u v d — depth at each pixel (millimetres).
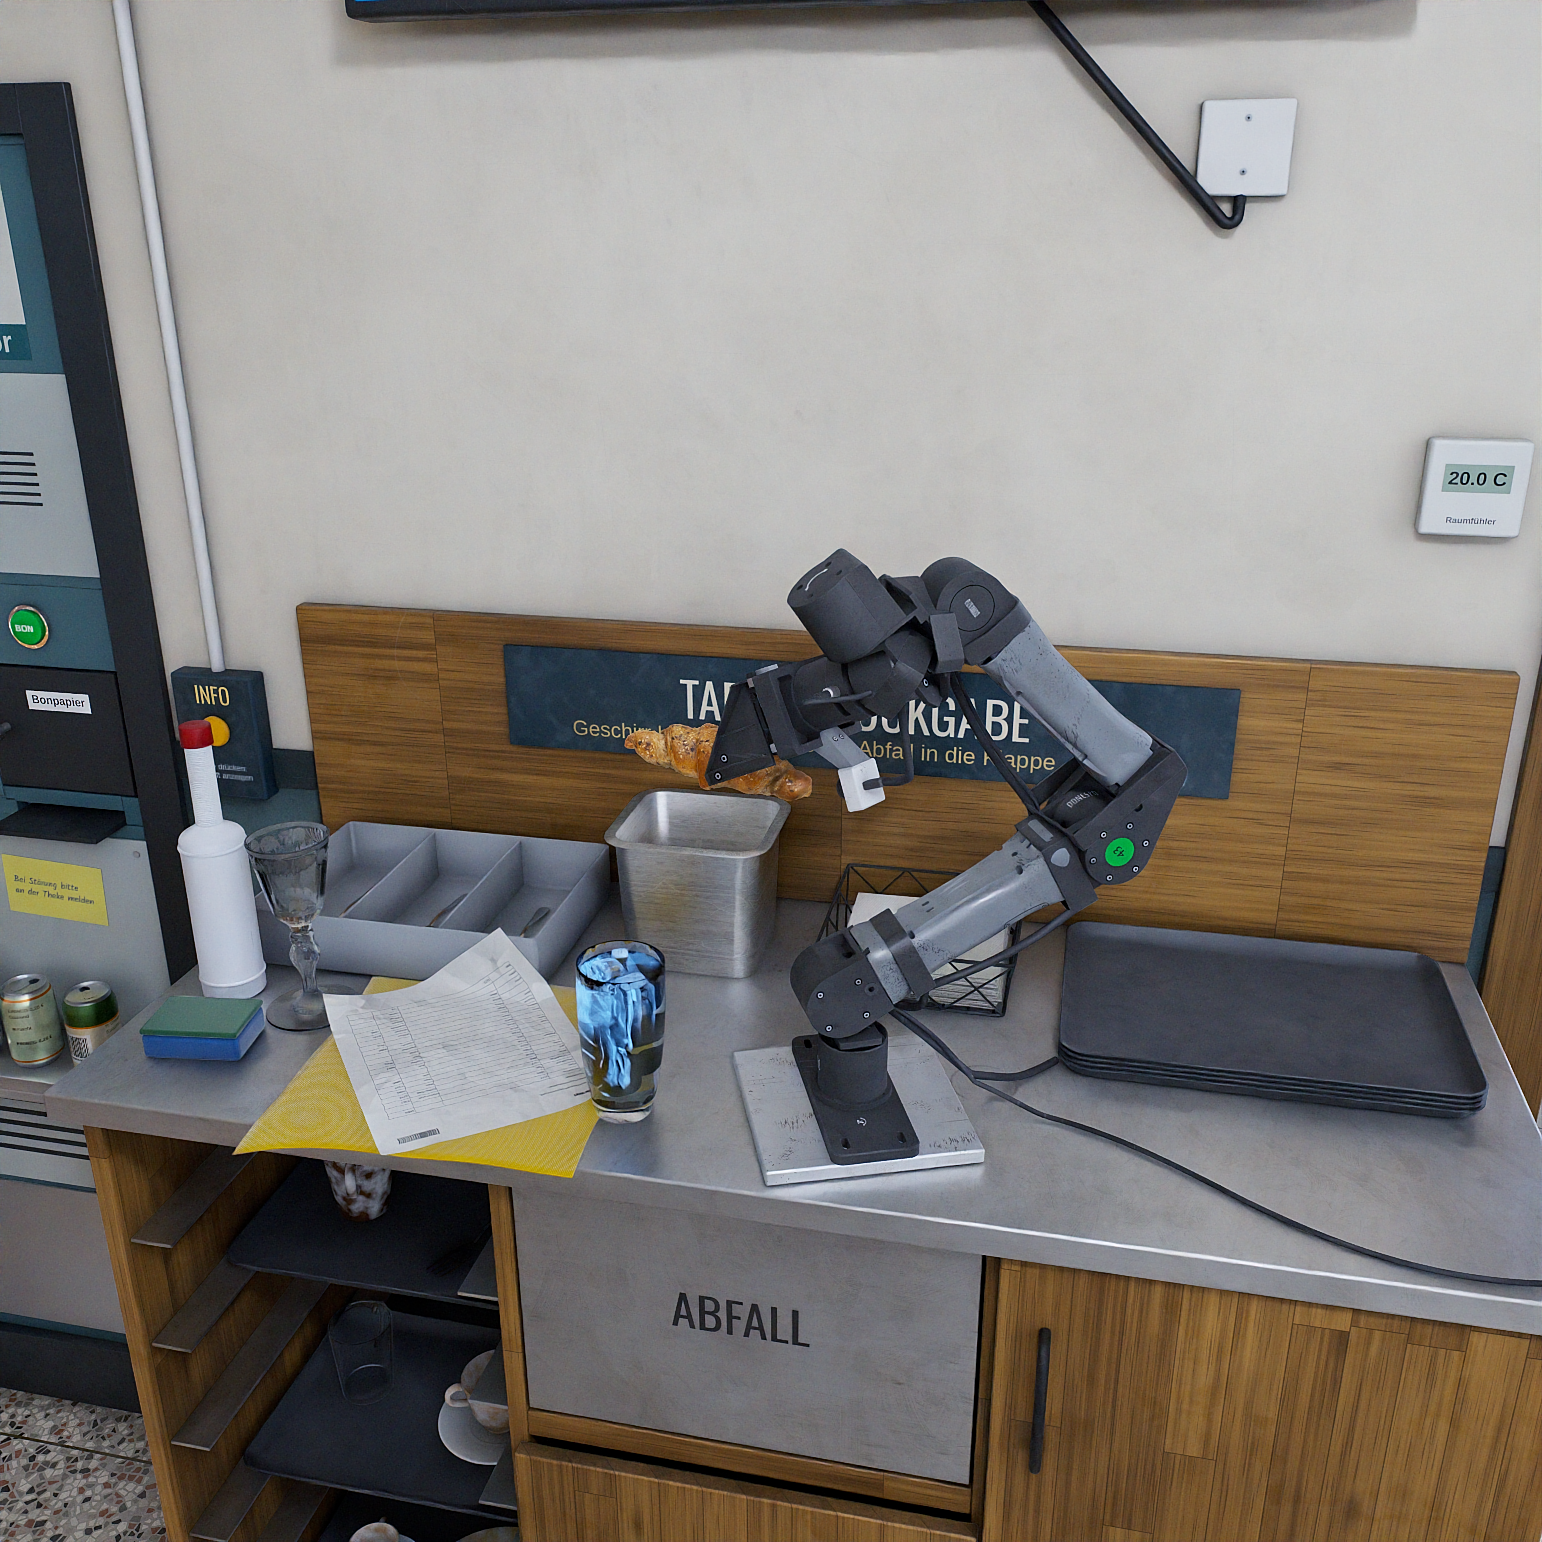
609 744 1674
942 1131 1255
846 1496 1405
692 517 1586
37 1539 2069
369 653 1709
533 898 1702
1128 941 1557
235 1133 1307
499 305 1551
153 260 1601
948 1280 1227
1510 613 1434
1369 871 1535
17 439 1736
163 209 1596
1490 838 1517
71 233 1615
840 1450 1320
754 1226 1252
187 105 1549
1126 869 1236
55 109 1569
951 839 1628
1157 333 1416
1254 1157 1243
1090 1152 1251
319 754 1774
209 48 1523
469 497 1636
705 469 1564
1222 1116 1298
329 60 1500
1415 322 1363
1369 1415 1157
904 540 1543
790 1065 1351
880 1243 1229
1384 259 1350
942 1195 1199
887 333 1472
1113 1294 1171
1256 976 1490
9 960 2030
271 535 1708
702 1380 1327
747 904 1495
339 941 1531
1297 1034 1388
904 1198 1195
